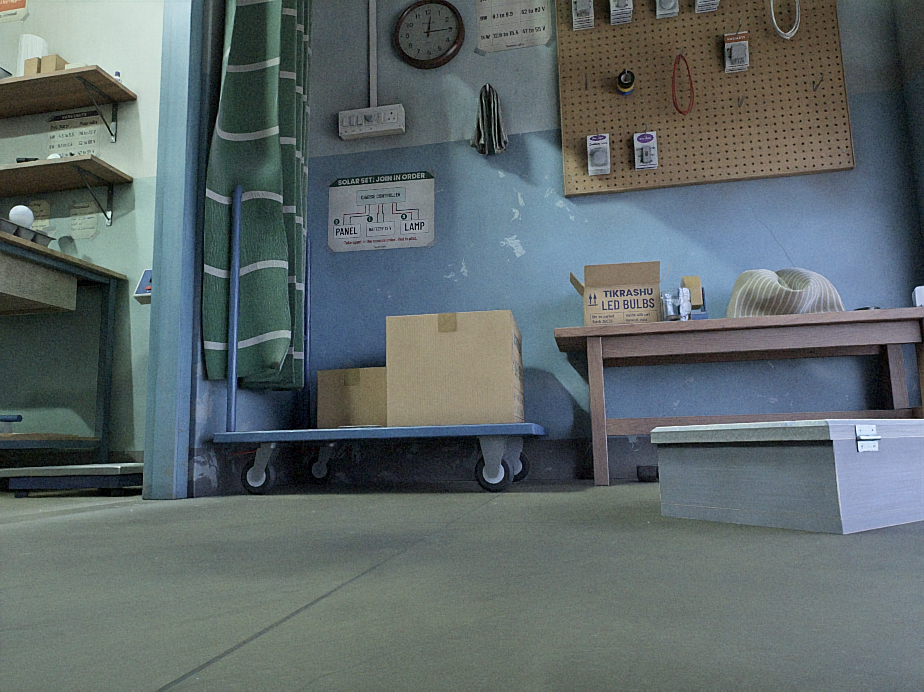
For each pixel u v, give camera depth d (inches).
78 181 99.17
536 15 90.58
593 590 20.65
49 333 99.44
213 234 69.97
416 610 18.71
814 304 70.29
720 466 36.74
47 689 13.16
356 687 12.84
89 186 96.18
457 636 16.08
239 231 71.27
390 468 86.10
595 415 69.89
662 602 18.91
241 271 71.79
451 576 23.41
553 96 88.54
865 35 81.51
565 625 16.80
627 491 60.11
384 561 26.81
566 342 74.90
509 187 88.05
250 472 67.90
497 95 87.25
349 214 92.16
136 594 21.76
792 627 16.12
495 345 66.47
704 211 82.52
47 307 91.62
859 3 82.18
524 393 83.93
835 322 66.13
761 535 31.26
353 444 87.54
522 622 17.18
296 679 13.37
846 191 79.48
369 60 94.85
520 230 86.94
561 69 87.79
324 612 18.75
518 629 16.55
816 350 75.38
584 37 87.76
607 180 84.51
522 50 90.34
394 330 68.44
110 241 99.48
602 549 28.40
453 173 89.92
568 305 84.33
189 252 68.92
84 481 71.44
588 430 81.73
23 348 100.00
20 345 100.19
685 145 83.12
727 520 36.18
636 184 83.70
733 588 20.44
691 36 84.87
